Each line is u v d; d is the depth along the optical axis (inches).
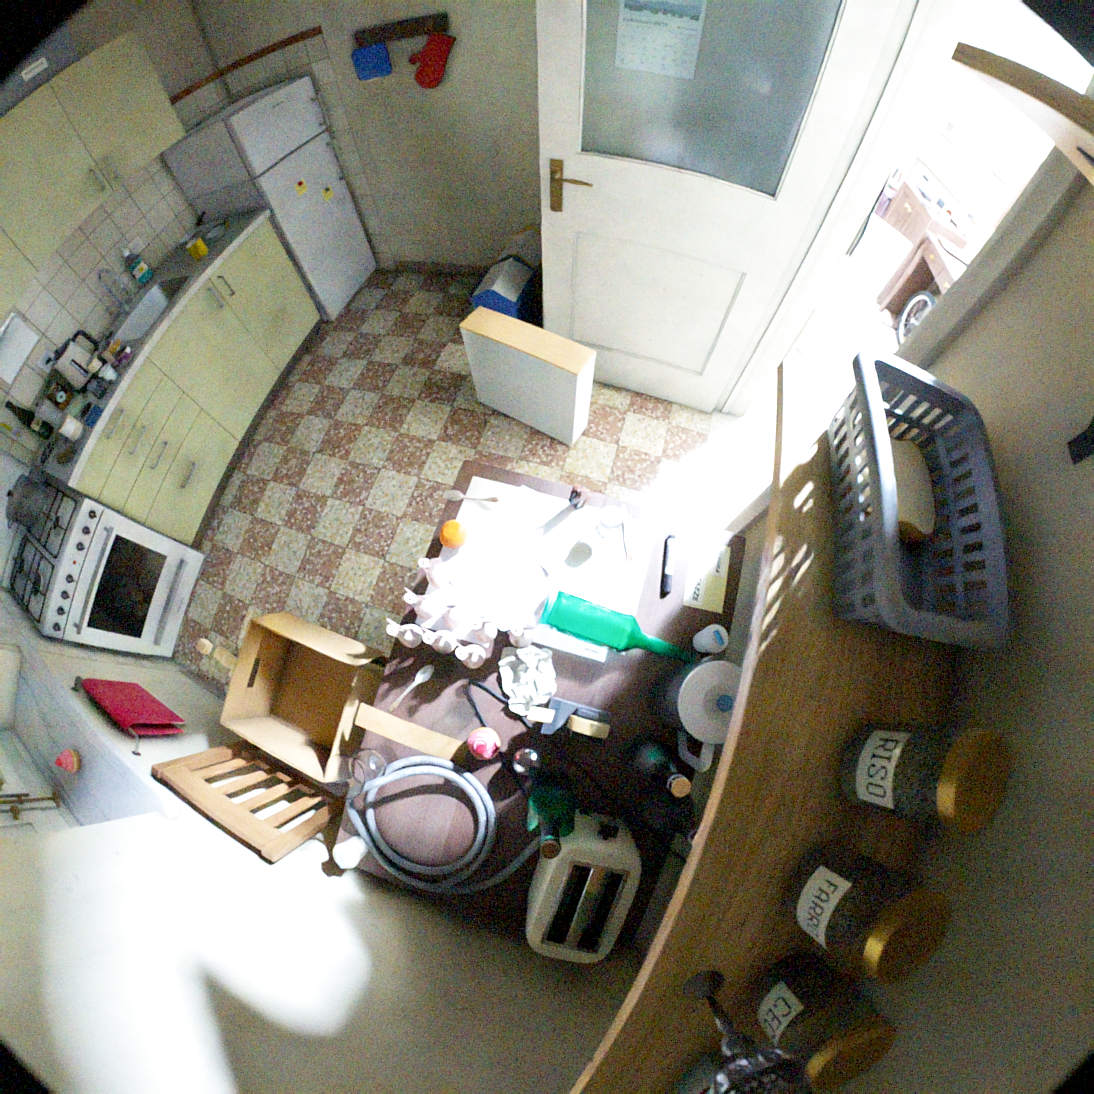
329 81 36.80
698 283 49.14
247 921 16.85
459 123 48.25
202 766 31.28
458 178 60.66
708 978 8.83
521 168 56.86
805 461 13.88
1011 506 9.90
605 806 30.99
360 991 15.42
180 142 29.93
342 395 76.98
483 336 56.51
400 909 26.53
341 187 61.23
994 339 10.40
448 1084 9.97
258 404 70.83
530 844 28.59
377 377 77.99
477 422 74.40
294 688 44.30
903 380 11.00
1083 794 4.05
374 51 31.17
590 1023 17.42
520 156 54.29
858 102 16.96
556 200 41.87
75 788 21.41
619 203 40.36
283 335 69.87
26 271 17.06
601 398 75.77
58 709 23.58
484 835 29.80
